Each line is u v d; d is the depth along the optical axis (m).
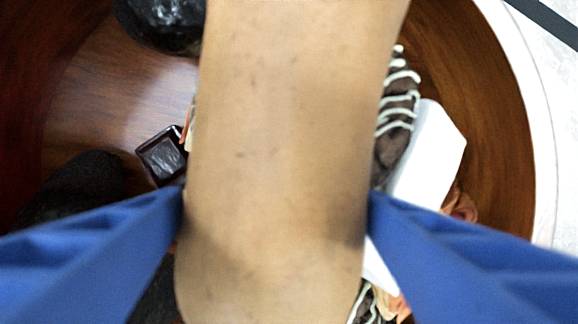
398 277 0.070
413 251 0.063
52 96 0.217
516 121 0.154
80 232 0.059
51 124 0.222
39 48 0.197
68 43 0.209
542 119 0.141
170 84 0.246
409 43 0.212
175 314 0.166
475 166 0.201
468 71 0.186
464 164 0.209
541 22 0.253
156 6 0.157
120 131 0.246
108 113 0.241
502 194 0.178
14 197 0.206
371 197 0.091
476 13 0.144
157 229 0.076
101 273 0.051
